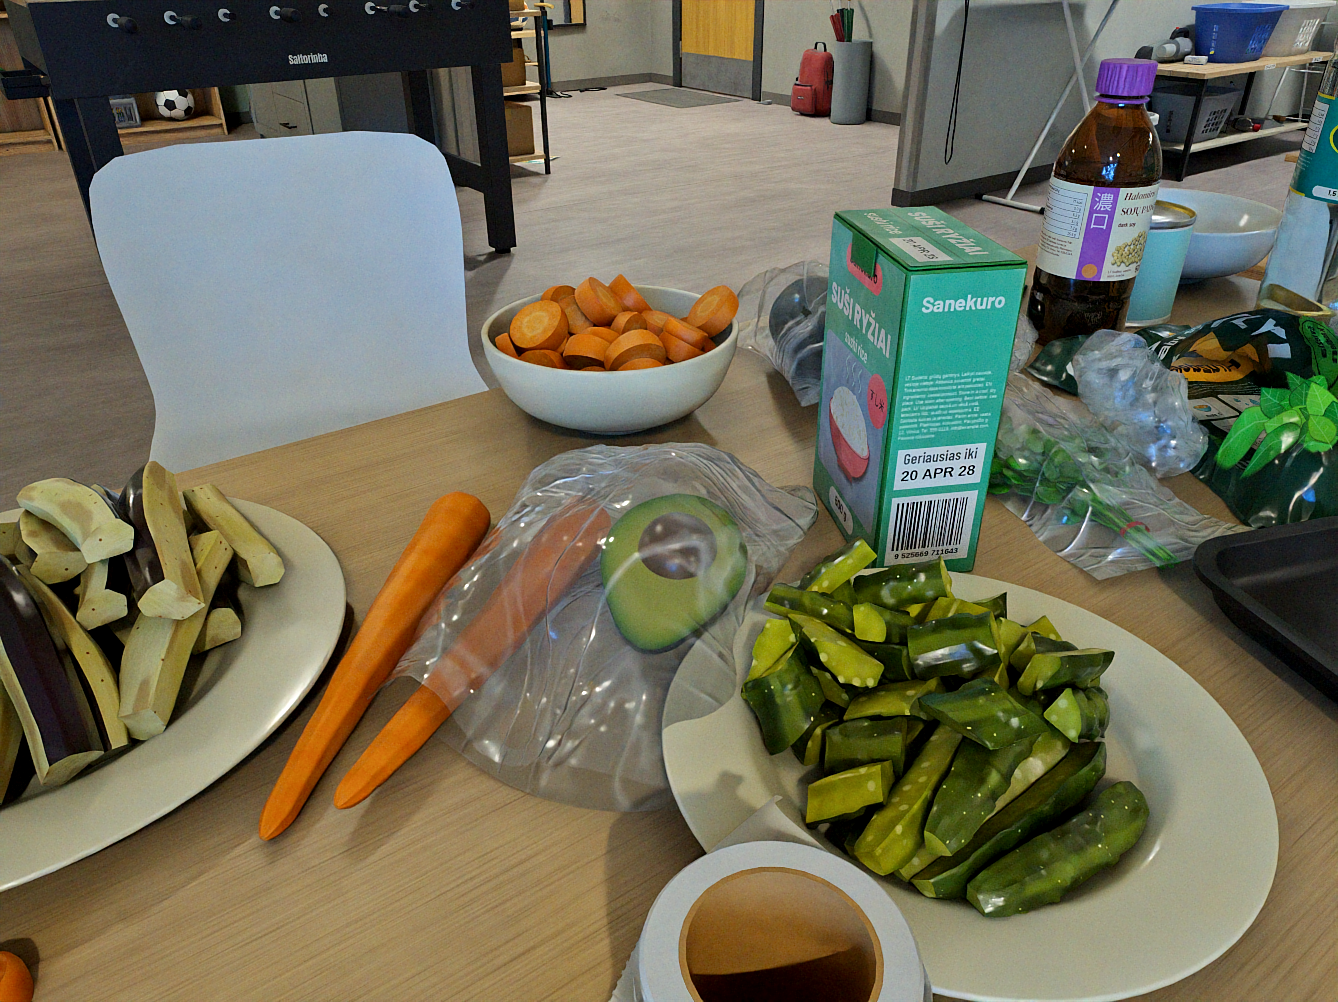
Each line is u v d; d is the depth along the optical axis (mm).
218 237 1255
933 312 414
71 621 382
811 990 232
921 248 427
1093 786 342
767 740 366
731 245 3753
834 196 4437
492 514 542
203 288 1260
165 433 1259
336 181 1294
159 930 316
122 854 343
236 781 372
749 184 4667
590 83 7644
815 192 4509
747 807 339
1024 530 522
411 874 334
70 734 345
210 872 336
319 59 3031
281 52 2963
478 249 3738
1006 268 409
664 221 4078
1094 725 353
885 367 436
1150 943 291
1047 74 4382
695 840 346
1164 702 382
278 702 384
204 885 331
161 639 389
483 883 331
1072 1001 275
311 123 4796
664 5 7531
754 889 219
